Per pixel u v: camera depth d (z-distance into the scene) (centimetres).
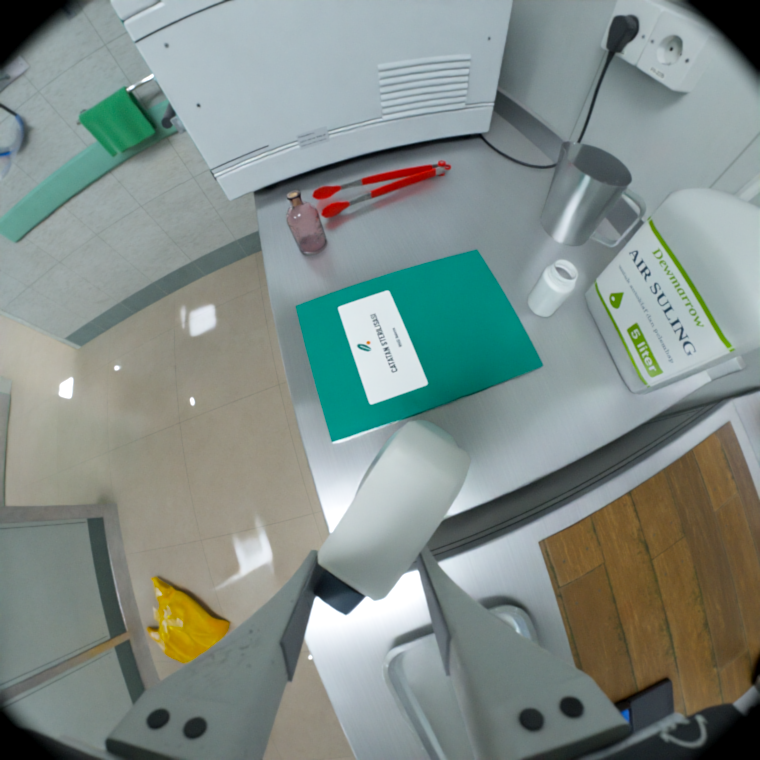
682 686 19.9
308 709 89.0
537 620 26.5
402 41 31.2
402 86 38.6
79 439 137.4
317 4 23.8
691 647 21.4
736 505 25.8
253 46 26.8
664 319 25.3
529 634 24.7
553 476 49.3
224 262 156.4
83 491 127.3
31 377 159.3
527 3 32.2
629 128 31.8
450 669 5.7
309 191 51.6
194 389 137.5
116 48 47.3
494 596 28.1
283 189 52.8
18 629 53.0
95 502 124.8
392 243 45.3
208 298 153.6
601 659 23.4
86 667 68.1
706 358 21.4
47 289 109.7
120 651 85.6
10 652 46.7
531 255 42.6
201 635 94.4
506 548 29.6
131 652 90.3
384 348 38.8
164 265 138.4
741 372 29.2
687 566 24.9
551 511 30.5
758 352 25.8
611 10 21.9
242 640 5.6
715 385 34.4
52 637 62.7
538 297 36.6
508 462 34.3
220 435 129.1
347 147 48.2
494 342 37.6
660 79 21.3
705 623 22.0
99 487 127.1
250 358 138.9
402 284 41.4
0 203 64.3
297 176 53.8
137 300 150.7
